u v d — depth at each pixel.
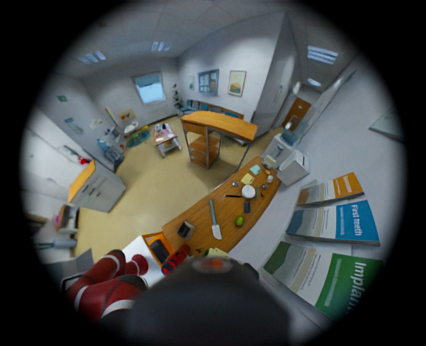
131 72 1.047
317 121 0.623
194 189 1.421
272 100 1.361
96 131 0.979
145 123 2.748
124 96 1.448
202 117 0.964
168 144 1.825
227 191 0.607
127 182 1.359
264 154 1.089
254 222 0.481
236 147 2.142
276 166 1.012
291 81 1.130
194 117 0.961
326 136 0.296
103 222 0.782
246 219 0.494
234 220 0.491
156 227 0.995
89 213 0.750
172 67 1.693
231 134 0.790
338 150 0.159
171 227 0.437
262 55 0.514
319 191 0.162
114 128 1.687
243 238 0.421
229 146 2.144
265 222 0.392
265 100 1.216
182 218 0.479
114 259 0.139
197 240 0.410
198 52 1.005
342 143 0.142
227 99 1.586
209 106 2.158
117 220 0.896
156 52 0.863
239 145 2.206
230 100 1.550
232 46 0.609
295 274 0.059
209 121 0.887
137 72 1.167
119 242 0.701
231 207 0.541
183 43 0.759
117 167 1.563
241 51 0.619
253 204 0.555
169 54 1.155
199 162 1.689
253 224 0.474
